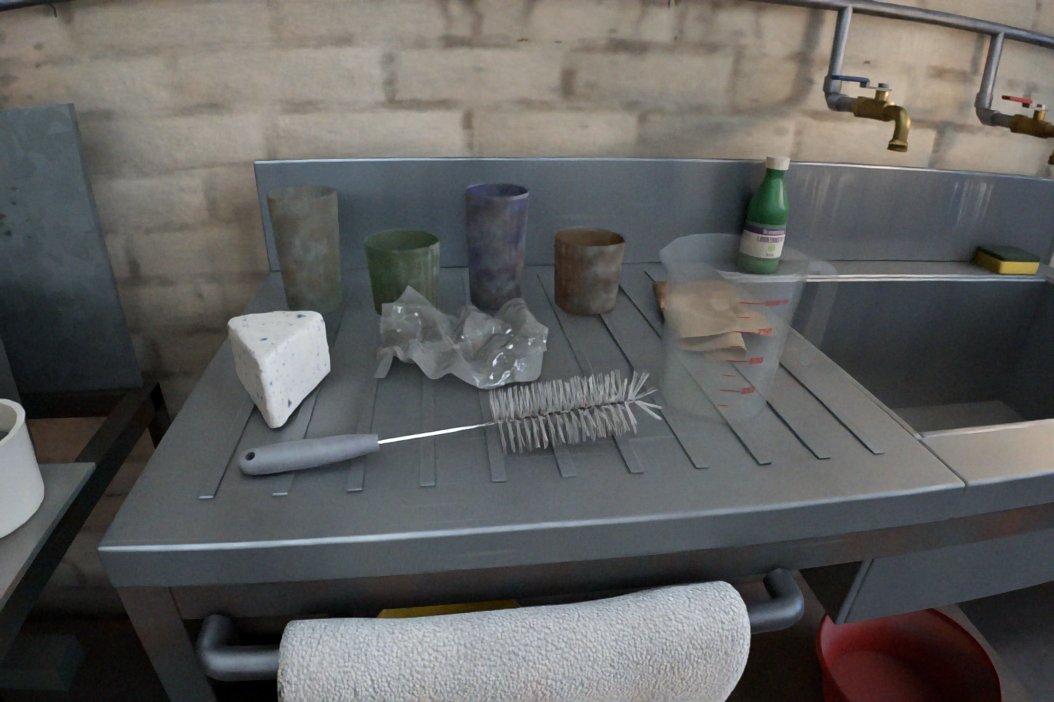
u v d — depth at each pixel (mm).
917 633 1122
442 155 891
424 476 466
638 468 481
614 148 918
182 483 454
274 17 780
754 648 1187
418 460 488
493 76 848
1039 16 886
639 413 557
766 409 568
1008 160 1003
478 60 836
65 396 895
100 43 757
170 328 967
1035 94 949
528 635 411
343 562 418
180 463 476
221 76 801
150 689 1042
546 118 885
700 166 882
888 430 538
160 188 858
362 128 859
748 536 457
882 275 931
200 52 786
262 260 931
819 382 616
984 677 986
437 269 728
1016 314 988
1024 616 1360
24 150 736
